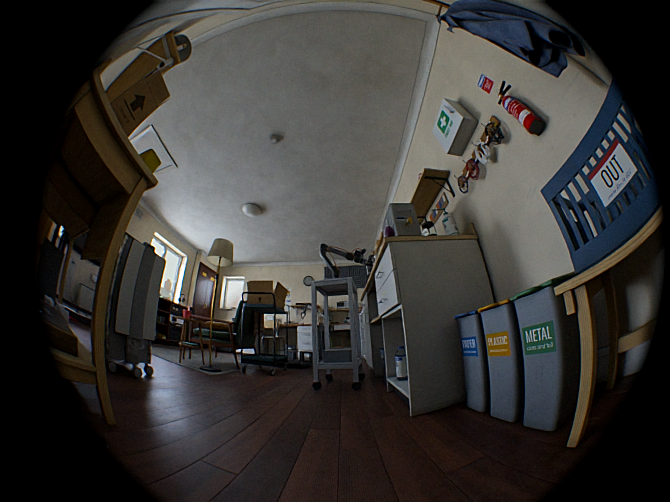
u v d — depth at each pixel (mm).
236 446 334
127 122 239
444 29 682
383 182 2659
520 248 696
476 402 514
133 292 640
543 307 317
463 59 705
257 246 4127
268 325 3663
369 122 1794
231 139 1749
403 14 688
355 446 433
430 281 916
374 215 3388
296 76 1256
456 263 962
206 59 812
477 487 107
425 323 826
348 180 2596
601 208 129
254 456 307
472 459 220
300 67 1177
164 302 2539
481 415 444
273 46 929
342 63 1182
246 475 203
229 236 3637
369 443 448
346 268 4969
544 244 543
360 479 248
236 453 293
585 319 158
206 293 4104
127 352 489
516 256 725
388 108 1633
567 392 166
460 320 733
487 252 958
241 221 3224
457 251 994
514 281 735
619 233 87
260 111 1527
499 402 392
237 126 1619
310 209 3123
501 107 611
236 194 2590
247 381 1291
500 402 388
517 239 714
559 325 256
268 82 1256
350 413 758
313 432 543
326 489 206
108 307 452
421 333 806
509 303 461
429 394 676
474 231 1054
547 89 285
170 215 2699
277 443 420
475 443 288
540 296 332
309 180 2540
